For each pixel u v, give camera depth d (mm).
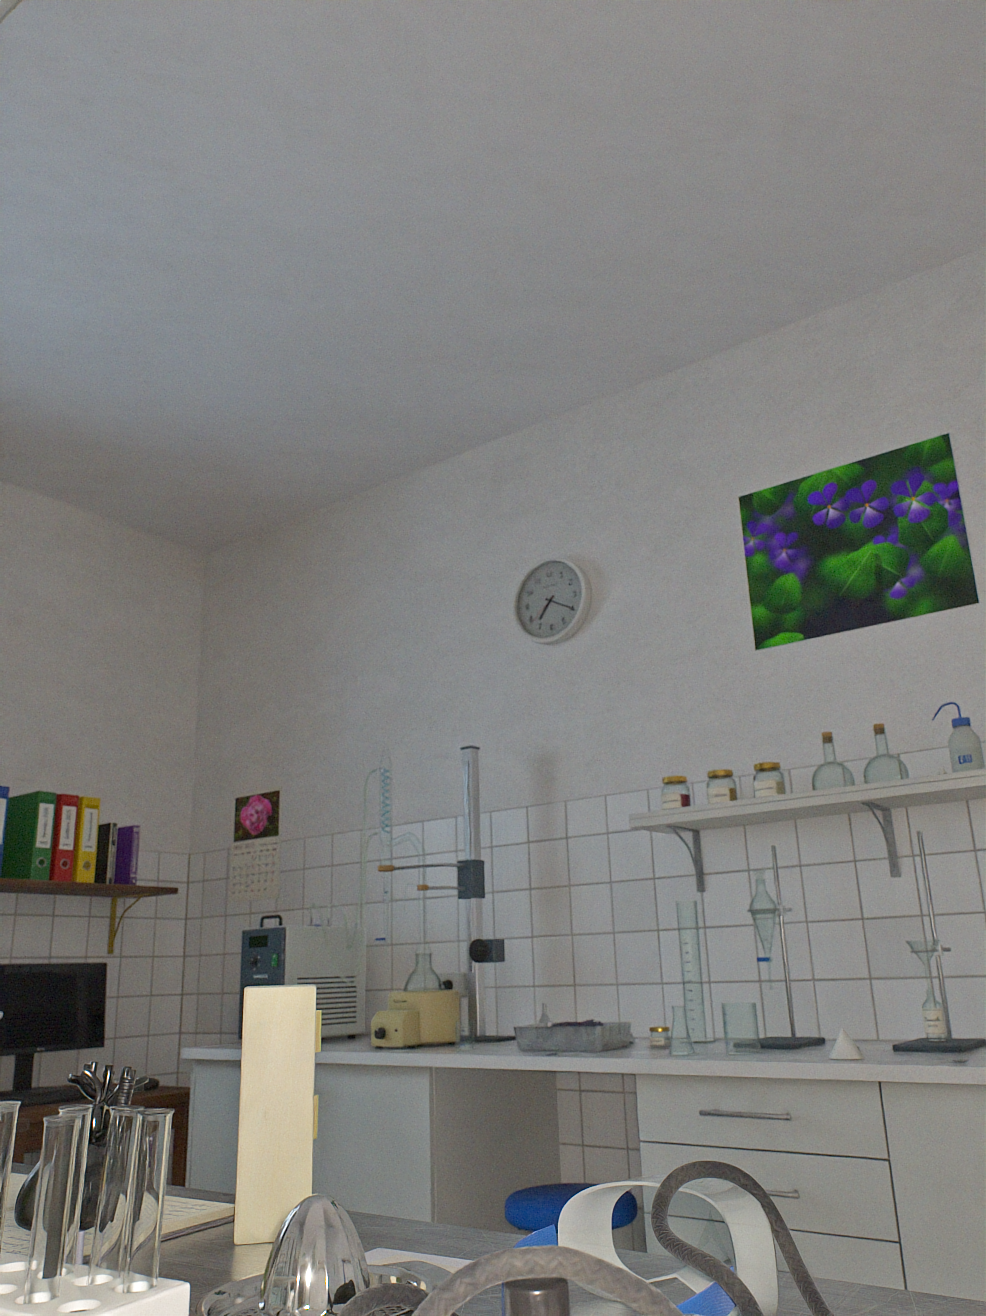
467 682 3681
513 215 2711
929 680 2731
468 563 3801
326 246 2804
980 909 2541
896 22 2189
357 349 3269
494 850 3453
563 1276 399
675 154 2525
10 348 3206
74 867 3710
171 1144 4061
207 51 2205
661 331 3227
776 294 3066
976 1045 2316
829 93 2363
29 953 3752
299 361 3322
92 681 4182
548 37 2198
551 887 3291
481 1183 2764
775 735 2953
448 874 3547
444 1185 2648
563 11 2139
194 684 4595
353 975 3474
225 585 4652
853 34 2214
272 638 4376
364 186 2595
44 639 4046
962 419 2828
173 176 2543
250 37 2175
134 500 4240
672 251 2867
